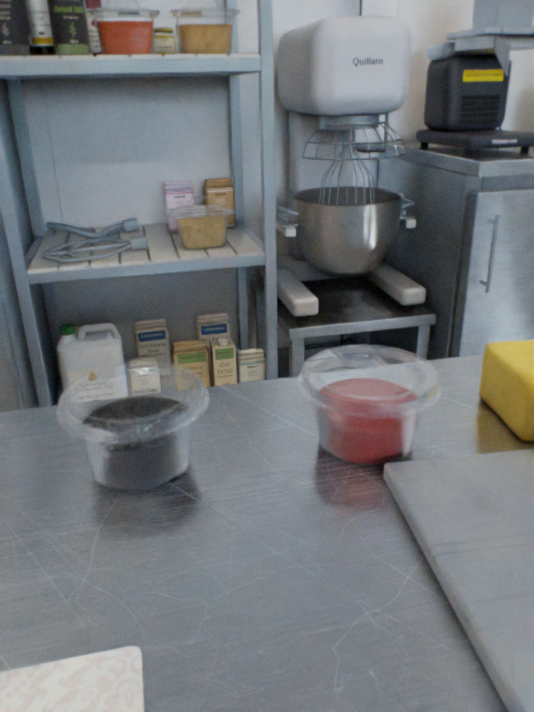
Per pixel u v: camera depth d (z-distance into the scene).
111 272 1.618
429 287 1.893
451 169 1.689
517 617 0.224
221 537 0.285
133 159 2.000
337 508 0.302
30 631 0.237
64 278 1.597
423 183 1.857
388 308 1.877
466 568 0.247
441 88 1.818
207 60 1.472
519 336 1.788
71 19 1.392
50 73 1.408
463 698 0.207
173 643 0.231
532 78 2.199
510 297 1.728
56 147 1.935
